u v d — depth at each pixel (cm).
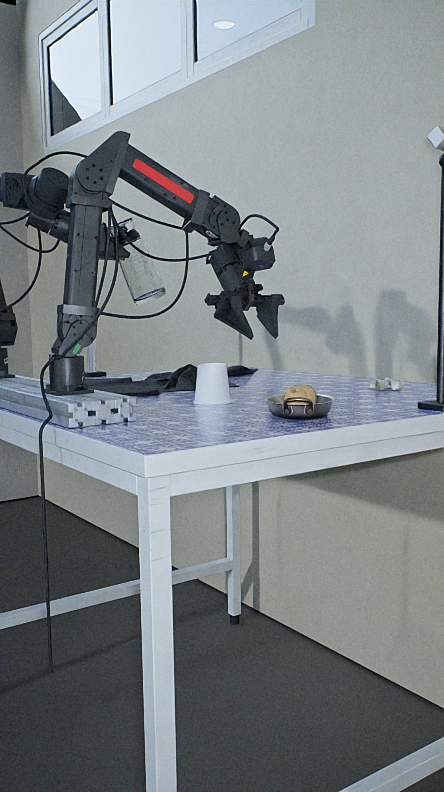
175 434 109.4
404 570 200.0
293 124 221.4
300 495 233.0
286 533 240.4
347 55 201.4
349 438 114.6
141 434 109.8
